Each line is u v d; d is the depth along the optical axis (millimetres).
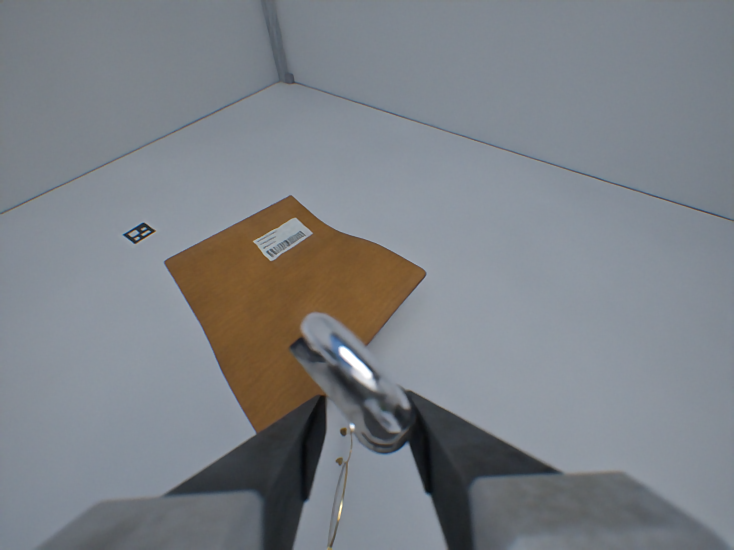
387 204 395
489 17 376
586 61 357
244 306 280
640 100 358
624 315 299
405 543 187
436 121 525
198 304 285
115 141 425
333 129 517
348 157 463
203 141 476
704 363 270
